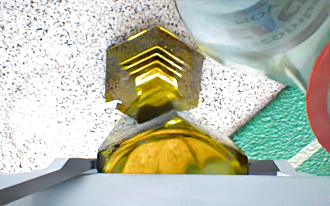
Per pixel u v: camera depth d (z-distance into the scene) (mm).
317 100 84
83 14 253
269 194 116
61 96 270
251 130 284
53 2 249
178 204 72
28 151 283
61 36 257
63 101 272
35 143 281
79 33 257
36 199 112
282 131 286
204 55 267
